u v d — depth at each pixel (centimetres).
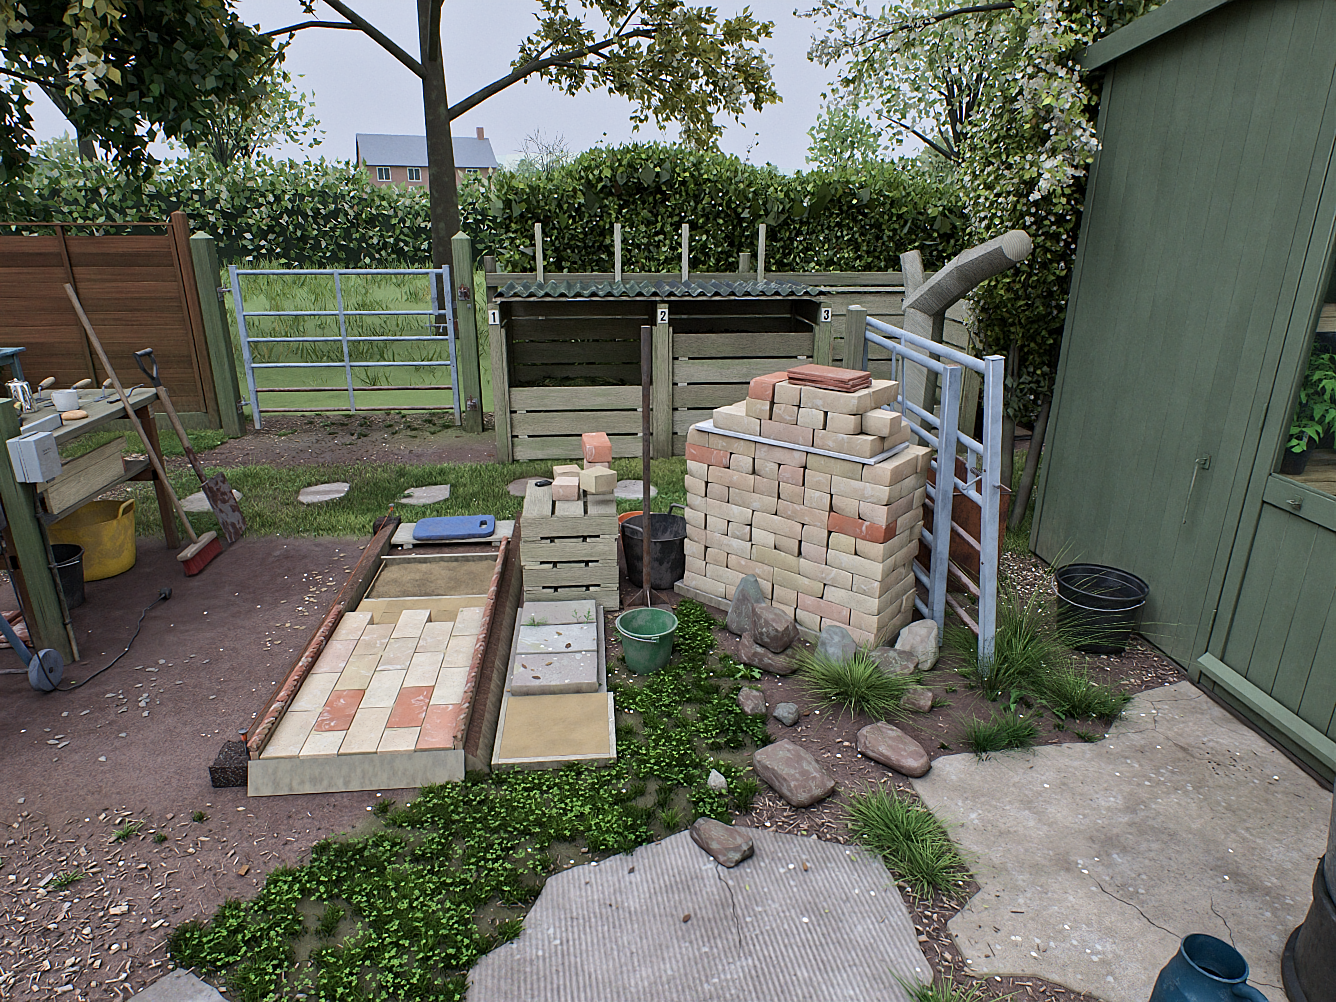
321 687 278.8
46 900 205.9
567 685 288.0
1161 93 312.1
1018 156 375.0
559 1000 180.3
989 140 386.0
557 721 272.5
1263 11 264.5
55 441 323.7
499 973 186.7
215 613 352.0
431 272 596.9
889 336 692.1
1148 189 320.8
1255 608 275.6
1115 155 340.2
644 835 223.7
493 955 191.2
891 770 255.5
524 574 345.4
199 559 390.9
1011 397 410.7
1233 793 245.2
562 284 578.2
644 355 320.1
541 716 275.1
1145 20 310.3
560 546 343.2
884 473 293.0
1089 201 357.2
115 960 190.4
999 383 268.1
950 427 296.2
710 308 613.0
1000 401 270.2
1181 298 304.5
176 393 623.5
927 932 199.3
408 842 225.7
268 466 544.9
